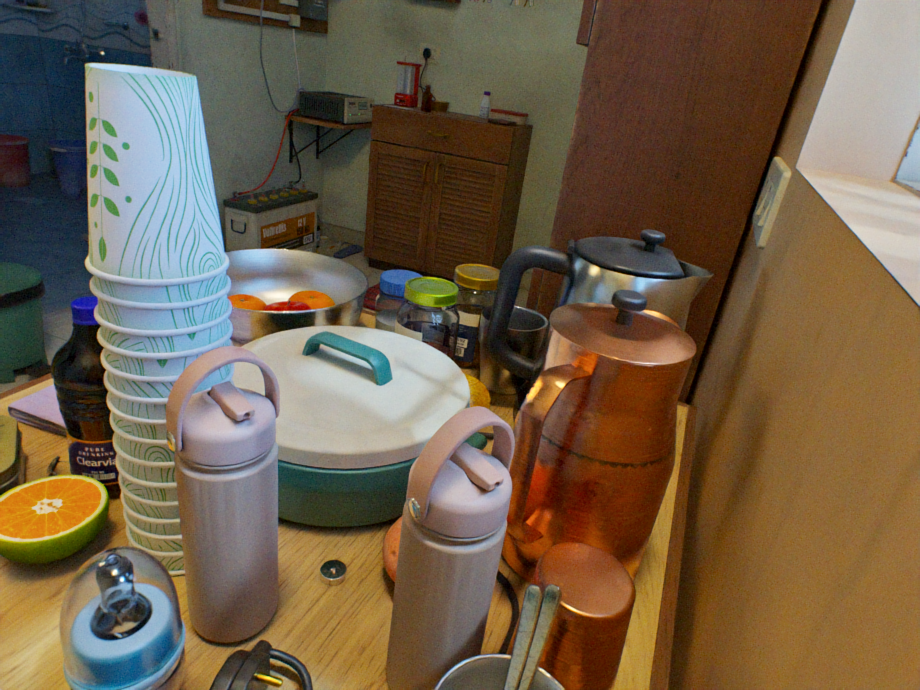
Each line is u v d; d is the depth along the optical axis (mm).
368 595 441
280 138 3192
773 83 806
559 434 418
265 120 3050
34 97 4219
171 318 355
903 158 593
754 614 303
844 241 345
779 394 392
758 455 400
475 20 2978
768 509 335
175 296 350
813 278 395
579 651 327
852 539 213
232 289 845
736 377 603
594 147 923
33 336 1954
